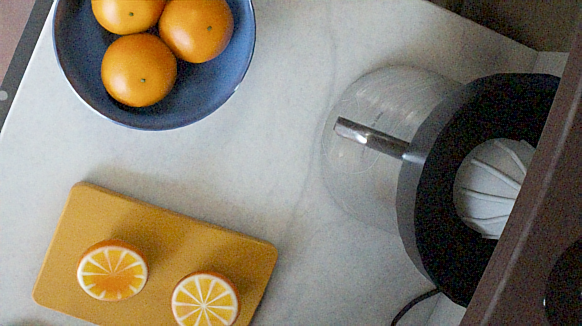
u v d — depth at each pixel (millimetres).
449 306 794
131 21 766
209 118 838
